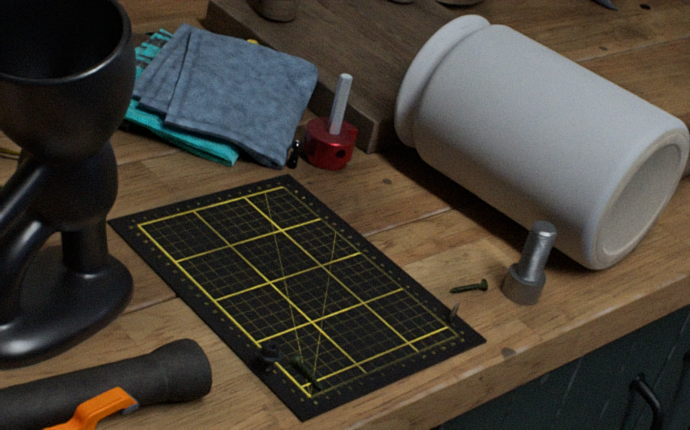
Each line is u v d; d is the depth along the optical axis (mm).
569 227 916
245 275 861
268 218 930
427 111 982
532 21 1410
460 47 978
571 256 948
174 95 987
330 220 947
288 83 1055
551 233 883
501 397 958
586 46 1381
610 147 895
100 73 643
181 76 1003
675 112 1278
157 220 895
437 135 982
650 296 972
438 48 996
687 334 1176
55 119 649
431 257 938
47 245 844
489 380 853
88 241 772
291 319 829
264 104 1018
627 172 890
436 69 980
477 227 991
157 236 878
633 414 1202
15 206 697
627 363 1109
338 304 856
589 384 1073
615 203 903
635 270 989
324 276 881
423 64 994
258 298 841
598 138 901
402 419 795
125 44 656
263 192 960
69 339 752
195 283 840
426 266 926
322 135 1007
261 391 764
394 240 947
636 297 956
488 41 978
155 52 1057
